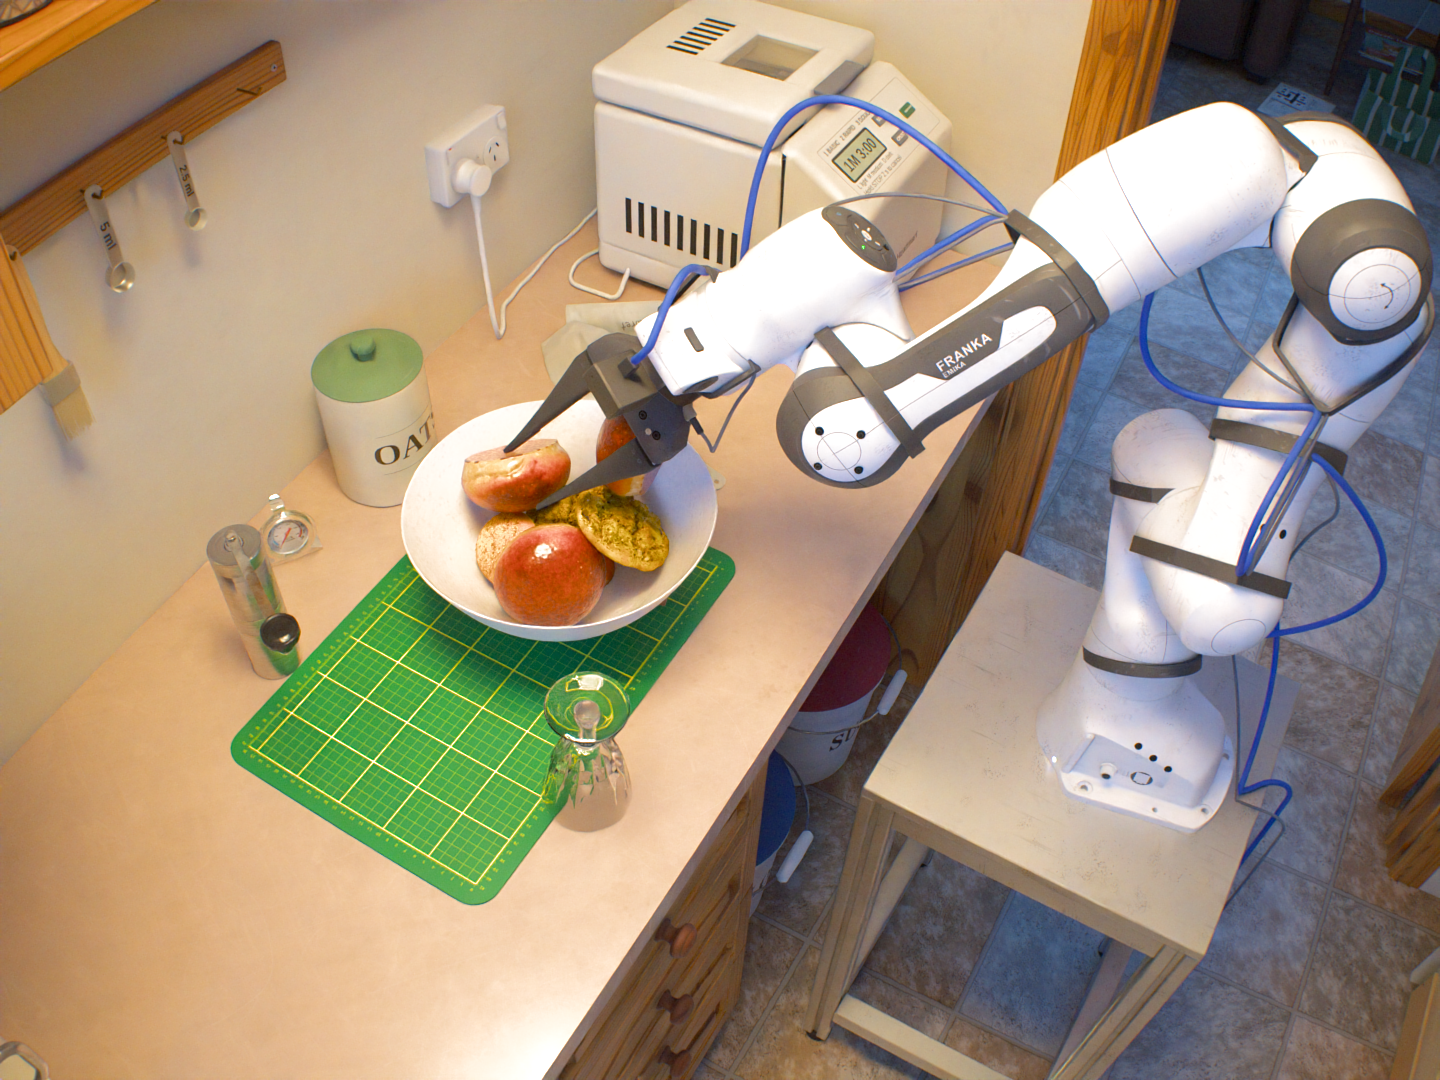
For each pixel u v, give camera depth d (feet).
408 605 4.050
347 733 3.719
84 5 2.326
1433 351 9.866
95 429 3.471
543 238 5.295
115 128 3.080
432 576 3.688
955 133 5.152
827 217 3.096
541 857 3.478
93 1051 3.024
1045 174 5.062
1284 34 12.316
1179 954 3.952
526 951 3.289
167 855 3.430
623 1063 4.153
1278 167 2.671
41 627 3.561
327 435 4.185
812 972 6.299
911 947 6.395
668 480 4.025
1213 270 10.455
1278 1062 5.921
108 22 2.379
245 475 4.184
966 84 4.967
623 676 3.884
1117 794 4.210
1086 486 8.645
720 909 4.520
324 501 4.361
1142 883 4.017
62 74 2.844
